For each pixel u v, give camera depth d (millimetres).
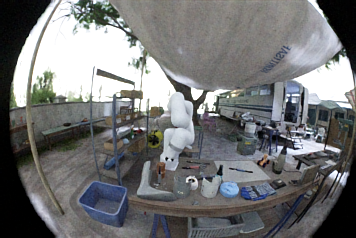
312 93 4505
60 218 381
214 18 896
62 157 1445
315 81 14210
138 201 383
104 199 970
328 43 469
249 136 2747
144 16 925
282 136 5037
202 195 517
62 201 622
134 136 1907
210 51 1441
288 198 379
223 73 2218
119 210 698
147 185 488
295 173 607
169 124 6070
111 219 648
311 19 395
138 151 2036
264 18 784
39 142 1290
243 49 1351
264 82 2243
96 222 639
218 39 1178
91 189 859
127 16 1029
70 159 1508
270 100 3819
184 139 521
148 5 783
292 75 1618
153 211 389
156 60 3104
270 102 3814
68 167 1275
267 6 637
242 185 587
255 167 780
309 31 552
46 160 1089
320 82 12068
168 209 384
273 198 379
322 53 700
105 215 632
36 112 1219
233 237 549
